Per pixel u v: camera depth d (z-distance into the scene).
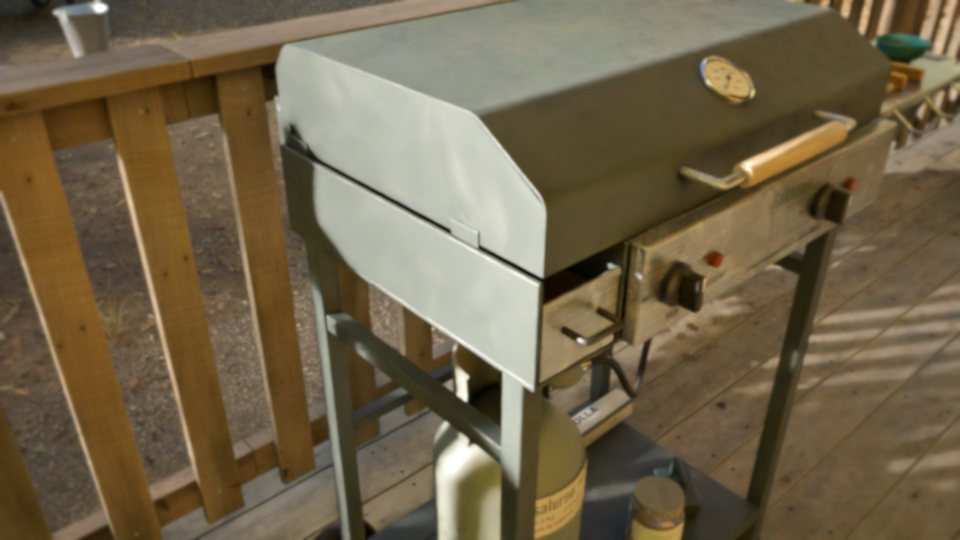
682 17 1.016
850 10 2.401
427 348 1.678
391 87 0.777
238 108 1.185
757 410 1.861
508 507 0.873
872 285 2.351
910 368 2.001
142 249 1.172
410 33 0.944
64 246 1.092
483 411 1.157
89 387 1.197
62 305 1.121
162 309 1.228
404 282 0.869
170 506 1.407
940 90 1.217
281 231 1.320
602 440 1.583
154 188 1.146
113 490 1.294
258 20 5.345
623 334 0.817
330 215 0.948
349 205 0.904
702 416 1.843
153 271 1.194
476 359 1.191
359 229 0.906
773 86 0.894
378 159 0.839
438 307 0.833
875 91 1.025
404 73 0.800
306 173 0.959
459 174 0.741
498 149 0.686
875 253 2.521
